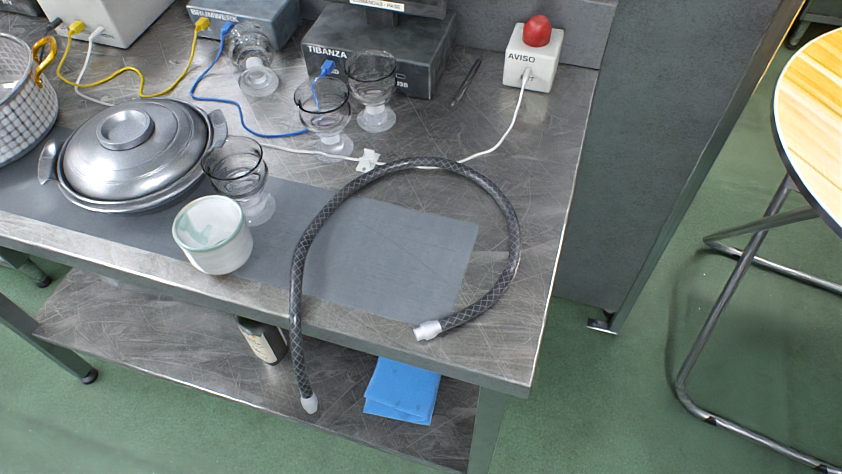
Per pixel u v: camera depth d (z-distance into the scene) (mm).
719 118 988
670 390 1550
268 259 740
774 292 1723
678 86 963
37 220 786
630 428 1492
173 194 748
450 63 973
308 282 719
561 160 835
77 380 1598
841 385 1548
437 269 727
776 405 1520
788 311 1684
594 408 1525
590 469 1433
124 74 972
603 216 1273
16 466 1462
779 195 1218
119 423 1524
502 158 840
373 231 764
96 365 1623
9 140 812
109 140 743
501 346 663
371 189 809
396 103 915
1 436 1508
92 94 943
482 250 743
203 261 682
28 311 1732
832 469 1395
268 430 1506
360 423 1213
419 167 829
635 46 929
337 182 818
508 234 758
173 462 1462
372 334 675
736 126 2147
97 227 777
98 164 739
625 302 1509
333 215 782
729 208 1917
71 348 1342
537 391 1555
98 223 781
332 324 684
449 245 748
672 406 1524
